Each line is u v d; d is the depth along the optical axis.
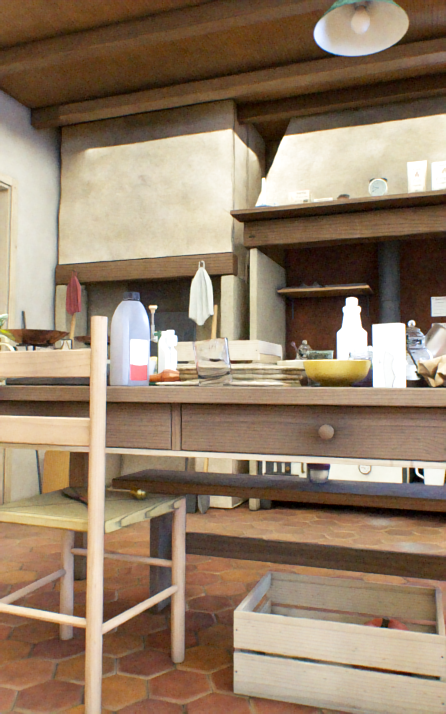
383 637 1.386
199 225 3.860
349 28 2.035
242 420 1.380
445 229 3.336
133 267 3.989
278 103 3.846
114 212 4.083
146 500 1.624
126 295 1.505
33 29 3.103
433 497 1.740
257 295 3.729
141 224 4.008
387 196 3.308
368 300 4.198
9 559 2.615
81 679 1.552
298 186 3.752
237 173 3.928
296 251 4.395
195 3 2.886
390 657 1.379
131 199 4.038
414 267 4.110
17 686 1.516
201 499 3.547
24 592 1.616
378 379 1.276
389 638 1.382
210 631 1.860
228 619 1.955
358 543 2.906
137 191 4.028
